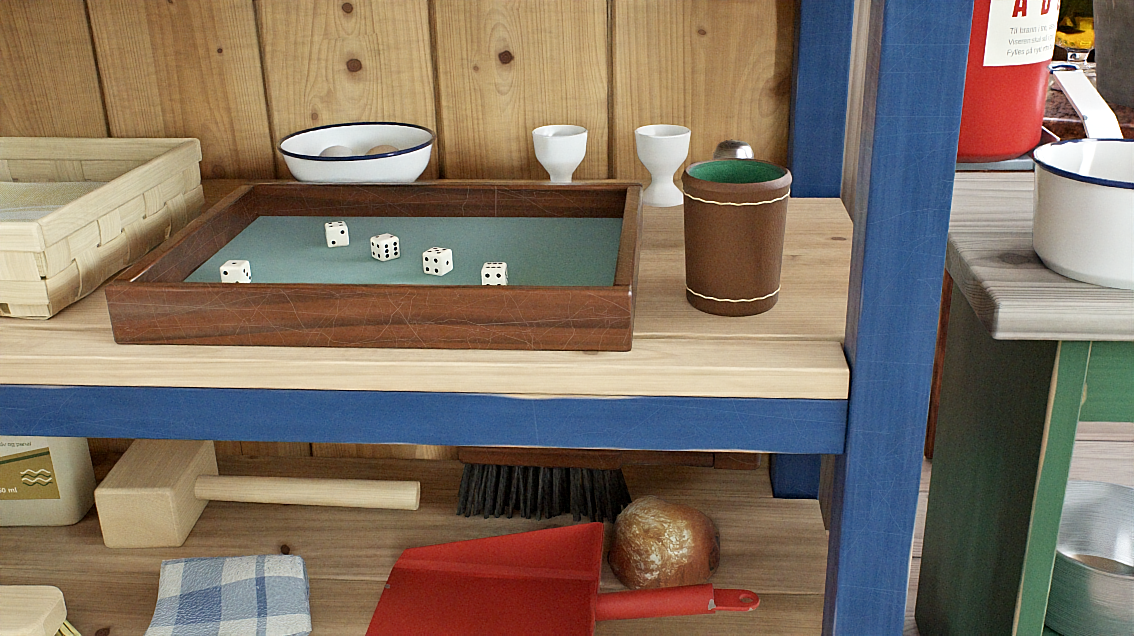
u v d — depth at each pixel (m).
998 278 0.723
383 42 1.024
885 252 0.610
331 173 0.923
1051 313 0.683
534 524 1.063
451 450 1.189
